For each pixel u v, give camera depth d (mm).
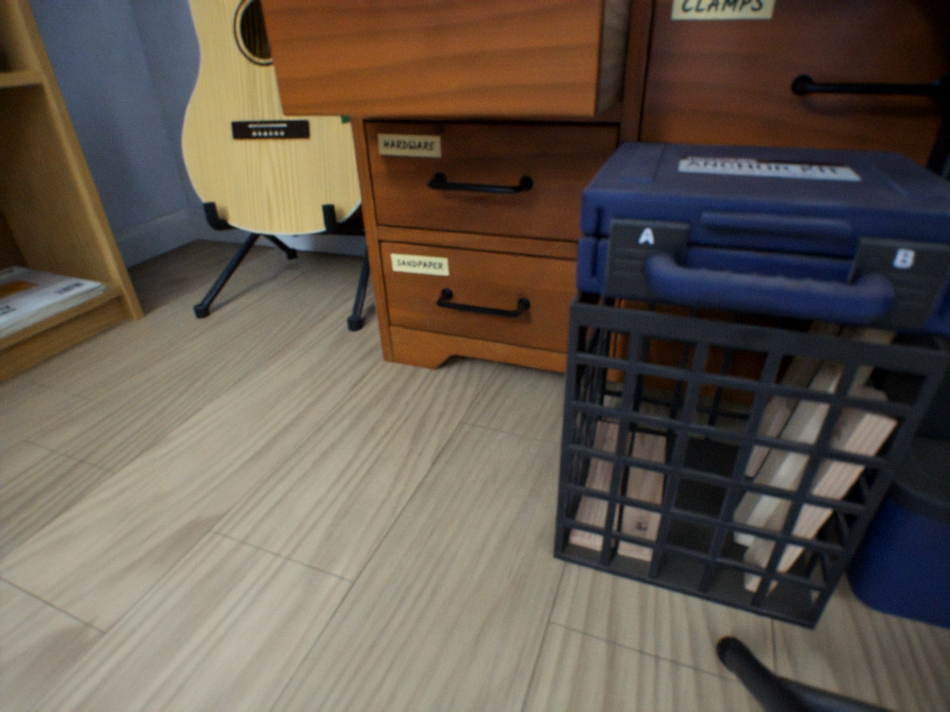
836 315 285
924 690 390
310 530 552
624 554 501
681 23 487
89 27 1102
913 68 441
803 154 427
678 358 654
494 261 682
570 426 425
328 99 495
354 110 491
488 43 421
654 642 435
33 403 774
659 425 393
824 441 352
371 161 676
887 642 424
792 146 502
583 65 404
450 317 751
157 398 774
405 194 681
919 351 303
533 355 733
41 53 778
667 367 370
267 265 1238
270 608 475
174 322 993
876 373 432
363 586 492
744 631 439
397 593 484
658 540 450
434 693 407
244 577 504
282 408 742
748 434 370
